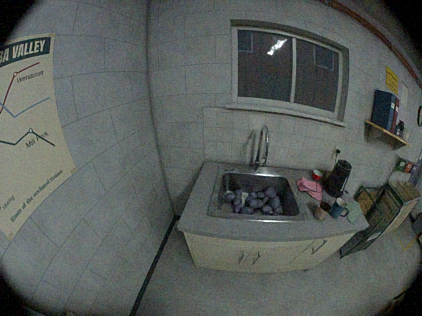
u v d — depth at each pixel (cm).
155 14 53.8
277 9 41.1
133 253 76.9
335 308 34.6
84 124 42.5
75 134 38.5
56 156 29.9
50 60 15.2
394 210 45.4
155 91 86.7
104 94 50.0
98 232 50.2
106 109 53.9
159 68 77.3
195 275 100.5
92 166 49.8
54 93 23.4
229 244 64.6
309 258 66.5
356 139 68.6
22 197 13.1
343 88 59.1
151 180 105.3
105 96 51.0
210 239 64.8
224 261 80.5
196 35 62.2
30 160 17.8
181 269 105.5
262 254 66.8
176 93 85.4
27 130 15.3
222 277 98.4
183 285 90.6
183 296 80.7
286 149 89.2
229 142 95.9
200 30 59.9
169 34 63.1
